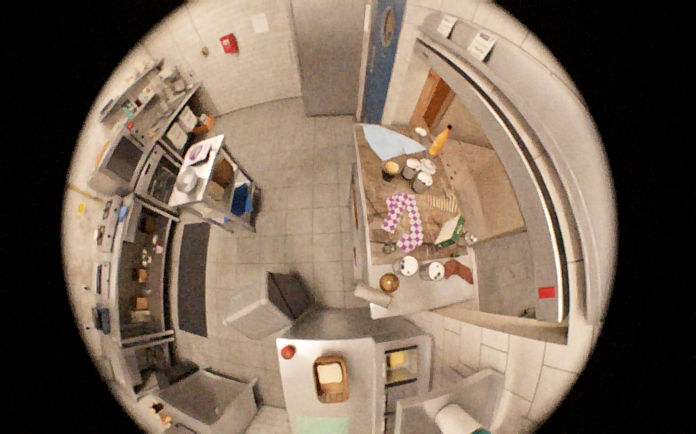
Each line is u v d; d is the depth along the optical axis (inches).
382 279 24.90
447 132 25.91
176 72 45.29
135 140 32.66
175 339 52.33
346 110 84.41
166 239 58.98
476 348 12.17
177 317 55.98
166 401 17.39
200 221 70.03
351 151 79.75
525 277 60.44
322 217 69.98
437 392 9.03
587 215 2.54
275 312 31.86
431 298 24.98
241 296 33.51
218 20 27.59
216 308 58.81
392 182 30.73
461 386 8.62
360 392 22.98
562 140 3.46
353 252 60.46
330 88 69.14
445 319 19.28
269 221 69.63
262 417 38.30
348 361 24.96
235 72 65.38
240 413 31.25
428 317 24.20
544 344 4.69
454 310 21.16
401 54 20.74
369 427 20.08
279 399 48.07
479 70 7.25
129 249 46.44
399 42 19.36
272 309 31.15
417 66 20.02
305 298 58.01
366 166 31.71
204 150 36.53
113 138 21.85
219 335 55.40
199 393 30.13
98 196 25.28
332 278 63.29
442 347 18.76
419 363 21.86
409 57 18.71
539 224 6.63
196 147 36.41
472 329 13.56
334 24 35.24
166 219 61.48
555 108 2.98
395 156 32.47
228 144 84.16
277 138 83.39
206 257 64.92
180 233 68.31
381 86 40.43
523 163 7.28
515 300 57.39
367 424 20.38
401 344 23.16
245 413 33.51
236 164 52.50
